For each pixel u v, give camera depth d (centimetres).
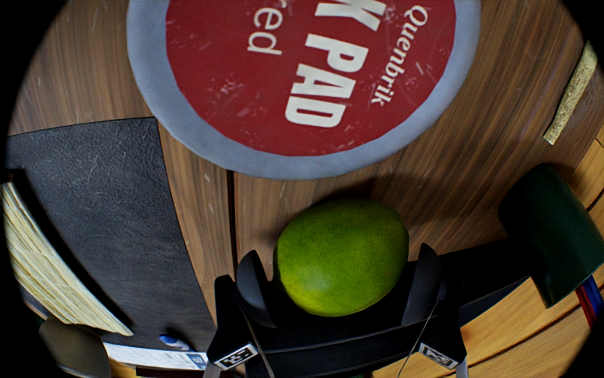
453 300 9.8
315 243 11.2
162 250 14.9
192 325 25.3
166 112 6.2
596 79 11.4
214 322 25.3
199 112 6.5
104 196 11.0
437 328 9.0
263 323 11.6
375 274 10.9
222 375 51.0
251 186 12.8
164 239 14.2
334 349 39.0
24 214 8.9
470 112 12.1
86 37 5.9
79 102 7.5
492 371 29.6
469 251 24.5
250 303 11.2
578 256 12.1
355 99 7.3
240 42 5.5
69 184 9.8
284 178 8.8
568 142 16.3
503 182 17.7
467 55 6.6
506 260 24.2
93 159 9.4
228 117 6.8
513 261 24.2
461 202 18.0
